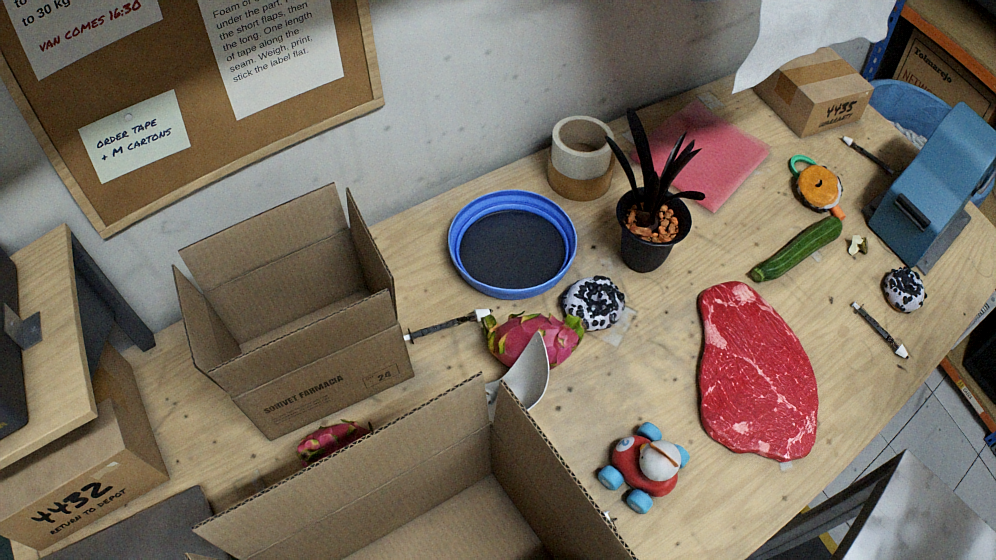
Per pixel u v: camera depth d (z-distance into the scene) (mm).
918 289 800
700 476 697
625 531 663
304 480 450
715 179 969
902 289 803
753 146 1014
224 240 659
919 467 658
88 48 485
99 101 535
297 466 713
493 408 726
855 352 782
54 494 564
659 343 803
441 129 877
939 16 1215
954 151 768
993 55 1133
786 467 695
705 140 1020
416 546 654
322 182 827
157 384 773
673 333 811
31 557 609
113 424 612
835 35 591
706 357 770
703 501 678
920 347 780
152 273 761
